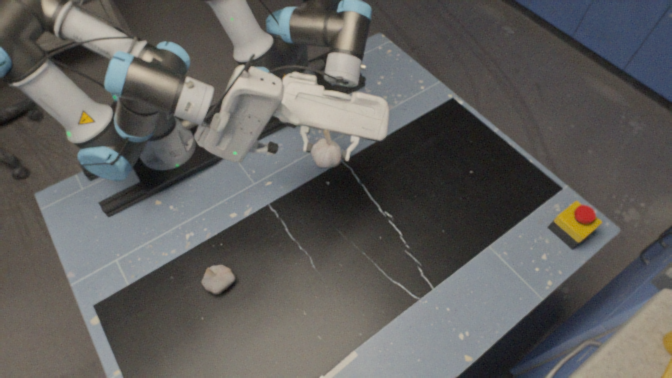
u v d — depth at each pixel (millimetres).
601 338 849
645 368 604
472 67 2294
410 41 2408
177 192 966
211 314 812
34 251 1660
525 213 947
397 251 891
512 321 815
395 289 845
